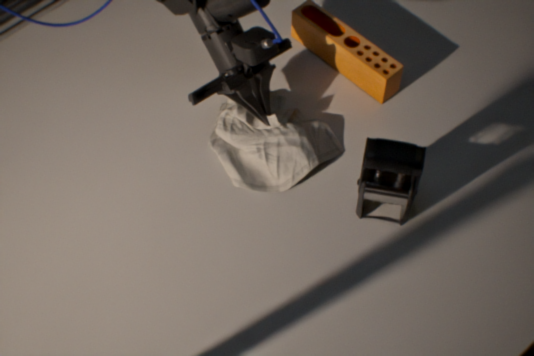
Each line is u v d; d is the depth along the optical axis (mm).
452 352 1043
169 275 1099
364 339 1052
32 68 1288
